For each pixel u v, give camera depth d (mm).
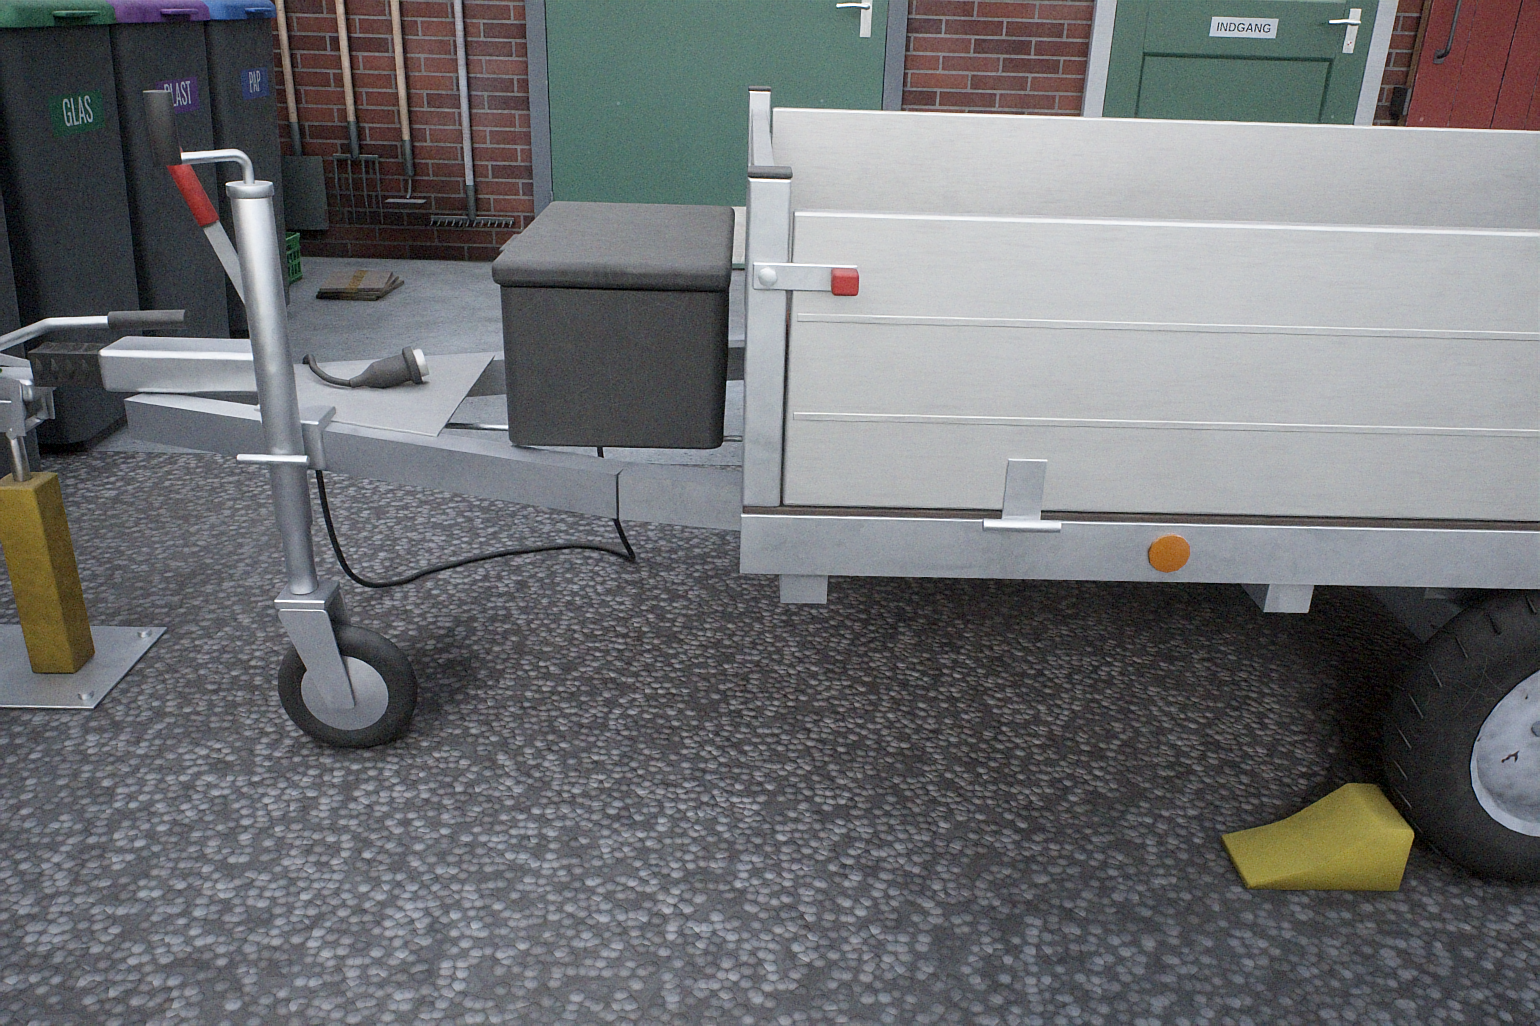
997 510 1261
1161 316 1177
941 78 4819
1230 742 1886
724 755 1812
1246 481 1246
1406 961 1458
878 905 1521
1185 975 1426
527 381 1564
